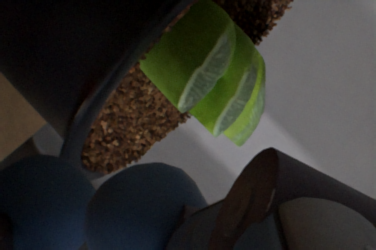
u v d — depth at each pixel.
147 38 0.182
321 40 0.567
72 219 0.148
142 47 0.183
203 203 0.132
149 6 0.187
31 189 0.144
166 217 0.125
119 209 0.124
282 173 0.093
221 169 0.968
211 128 0.203
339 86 0.597
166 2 0.180
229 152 0.899
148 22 0.180
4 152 0.492
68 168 0.151
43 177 0.147
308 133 0.701
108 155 0.235
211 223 0.106
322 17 0.544
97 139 0.223
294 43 0.600
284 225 0.086
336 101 0.618
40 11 0.195
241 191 0.100
